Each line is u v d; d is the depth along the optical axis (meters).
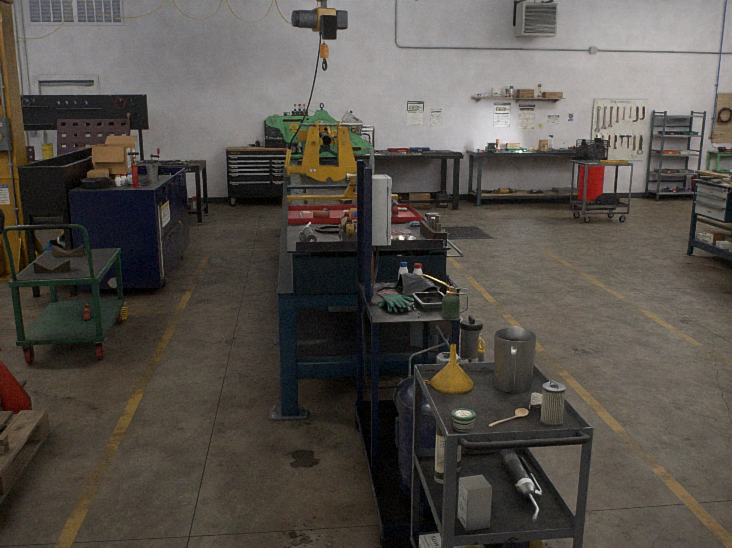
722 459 3.656
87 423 4.042
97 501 3.263
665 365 4.947
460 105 12.372
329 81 12.026
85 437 3.876
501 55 12.241
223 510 3.202
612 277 7.353
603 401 4.362
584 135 12.751
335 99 12.110
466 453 2.705
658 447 3.786
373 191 3.315
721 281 7.207
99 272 4.942
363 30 11.885
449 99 12.326
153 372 4.793
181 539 2.988
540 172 12.828
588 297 6.620
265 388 4.545
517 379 2.407
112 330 5.646
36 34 11.327
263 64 11.839
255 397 4.409
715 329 5.714
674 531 3.047
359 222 3.705
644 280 7.237
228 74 11.815
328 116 9.423
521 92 12.235
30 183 6.303
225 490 3.366
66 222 6.427
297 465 3.598
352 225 4.002
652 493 3.344
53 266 5.098
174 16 11.499
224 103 11.921
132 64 11.606
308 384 4.611
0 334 5.535
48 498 3.282
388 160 12.467
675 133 12.482
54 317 5.314
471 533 2.208
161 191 6.708
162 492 3.344
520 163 12.745
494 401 2.357
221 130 12.024
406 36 11.986
